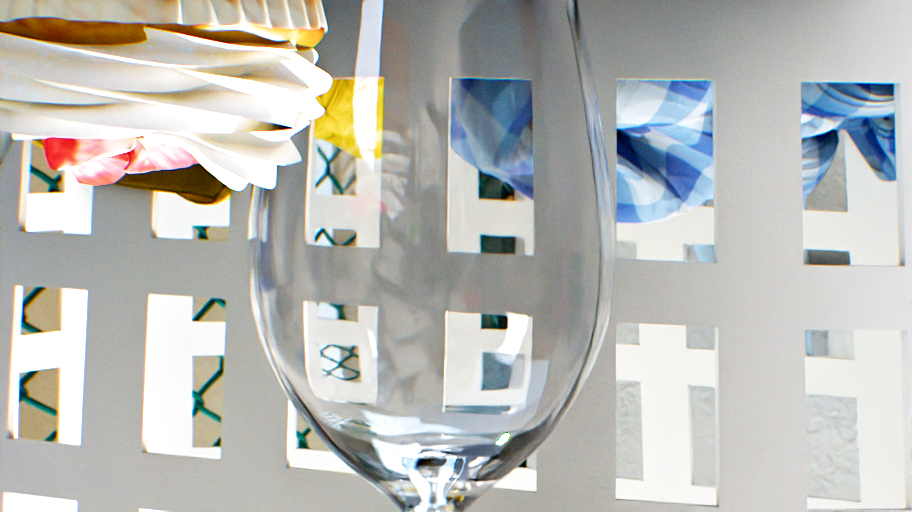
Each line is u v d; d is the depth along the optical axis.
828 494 1.367
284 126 0.352
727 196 0.530
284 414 0.584
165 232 0.969
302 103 0.352
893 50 0.528
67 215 0.925
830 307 0.530
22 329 2.927
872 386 0.877
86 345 0.613
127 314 0.605
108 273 0.608
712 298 0.533
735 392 0.533
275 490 0.586
